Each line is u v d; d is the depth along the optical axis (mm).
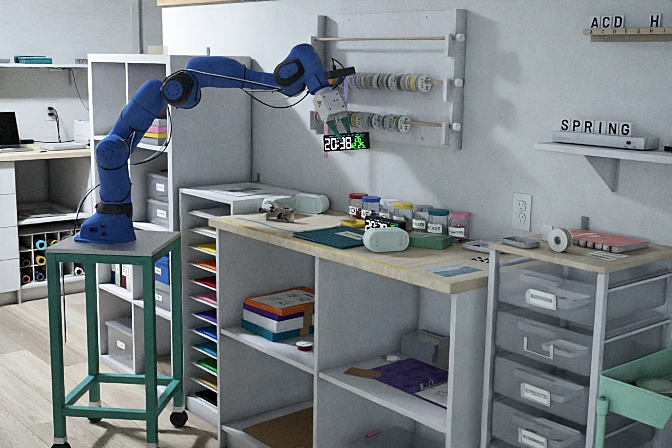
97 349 3573
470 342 2418
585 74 2522
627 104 2429
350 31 3256
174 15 4238
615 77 2449
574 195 2593
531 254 2262
